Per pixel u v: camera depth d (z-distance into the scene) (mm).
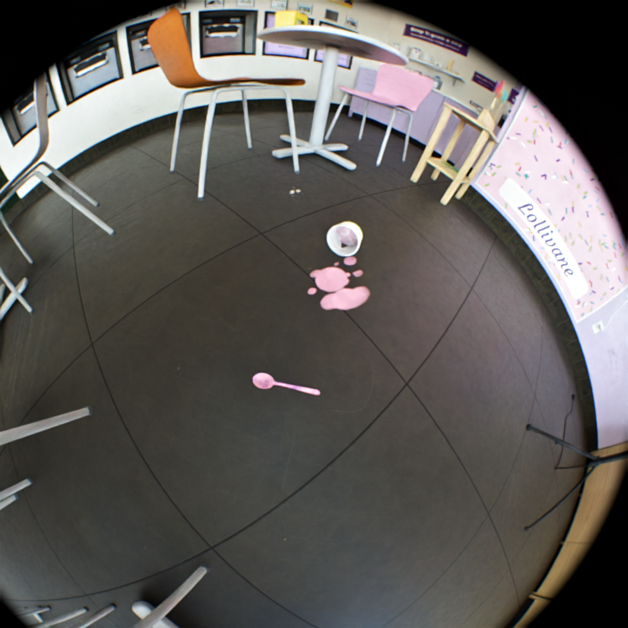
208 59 588
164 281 535
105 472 369
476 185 772
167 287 529
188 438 417
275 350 489
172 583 290
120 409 422
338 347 500
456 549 325
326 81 429
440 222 756
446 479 403
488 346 541
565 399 503
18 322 469
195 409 437
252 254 577
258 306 522
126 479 372
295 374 474
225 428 429
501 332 571
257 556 340
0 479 260
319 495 394
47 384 416
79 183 837
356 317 529
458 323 556
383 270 592
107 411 417
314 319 520
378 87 569
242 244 588
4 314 459
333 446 429
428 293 581
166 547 327
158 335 485
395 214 716
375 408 459
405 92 498
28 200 809
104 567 269
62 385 422
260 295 533
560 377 547
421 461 420
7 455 308
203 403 442
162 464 393
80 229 628
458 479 402
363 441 434
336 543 356
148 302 513
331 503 388
